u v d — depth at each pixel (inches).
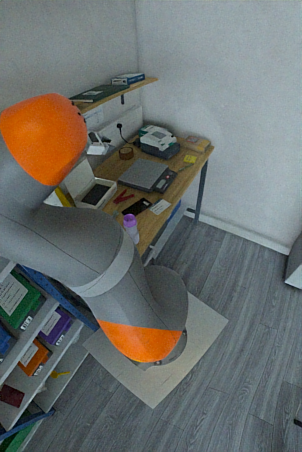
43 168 7.77
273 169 57.68
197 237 83.30
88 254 10.91
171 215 77.75
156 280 17.85
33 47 26.02
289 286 67.54
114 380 51.22
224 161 65.18
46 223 10.13
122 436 40.33
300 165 51.41
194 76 48.80
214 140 61.55
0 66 23.46
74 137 8.33
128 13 38.65
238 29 34.55
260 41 34.32
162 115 63.59
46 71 30.17
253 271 72.71
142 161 52.30
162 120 65.03
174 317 16.39
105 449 38.49
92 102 35.67
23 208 8.54
